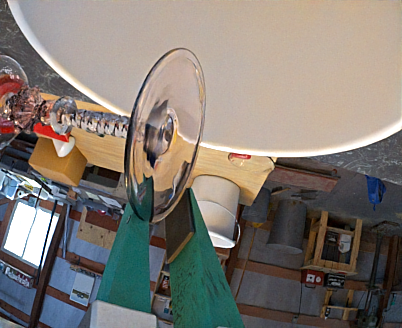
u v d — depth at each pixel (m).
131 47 0.309
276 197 4.065
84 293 4.024
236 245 4.224
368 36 0.257
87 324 0.078
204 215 1.407
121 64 0.301
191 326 0.112
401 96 0.199
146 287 0.101
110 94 0.291
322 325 3.903
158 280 3.933
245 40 0.356
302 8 0.354
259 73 0.334
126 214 0.147
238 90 0.330
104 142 1.499
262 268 4.240
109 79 0.292
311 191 3.560
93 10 0.271
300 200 3.947
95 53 0.280
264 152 0.297
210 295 0.113
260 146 0.299
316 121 0.279
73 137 1.527
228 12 0.372
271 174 3.229
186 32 0.347
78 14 0.256
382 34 0.235
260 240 4.432
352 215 3.966
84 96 1.063
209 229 1.379
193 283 0.125
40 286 3.886
